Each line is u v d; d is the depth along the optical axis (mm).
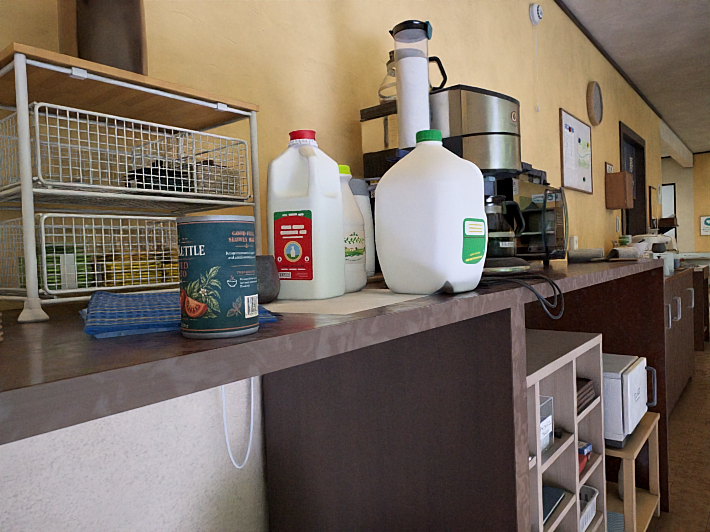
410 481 945
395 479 966
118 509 949
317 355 463
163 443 1021
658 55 3954
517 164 1228
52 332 505
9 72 660
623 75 4326
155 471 1007
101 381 313
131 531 968
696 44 3761
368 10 1572
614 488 2056
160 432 1016
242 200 867
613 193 3801
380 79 1616
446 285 755
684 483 2258
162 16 1033
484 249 805
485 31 2230
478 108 1198
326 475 1078
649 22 3354
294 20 1323
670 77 4496
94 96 768
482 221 795
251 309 443
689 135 7006
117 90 745
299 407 1119
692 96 5115
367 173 1390
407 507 952
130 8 782
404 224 762
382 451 982
